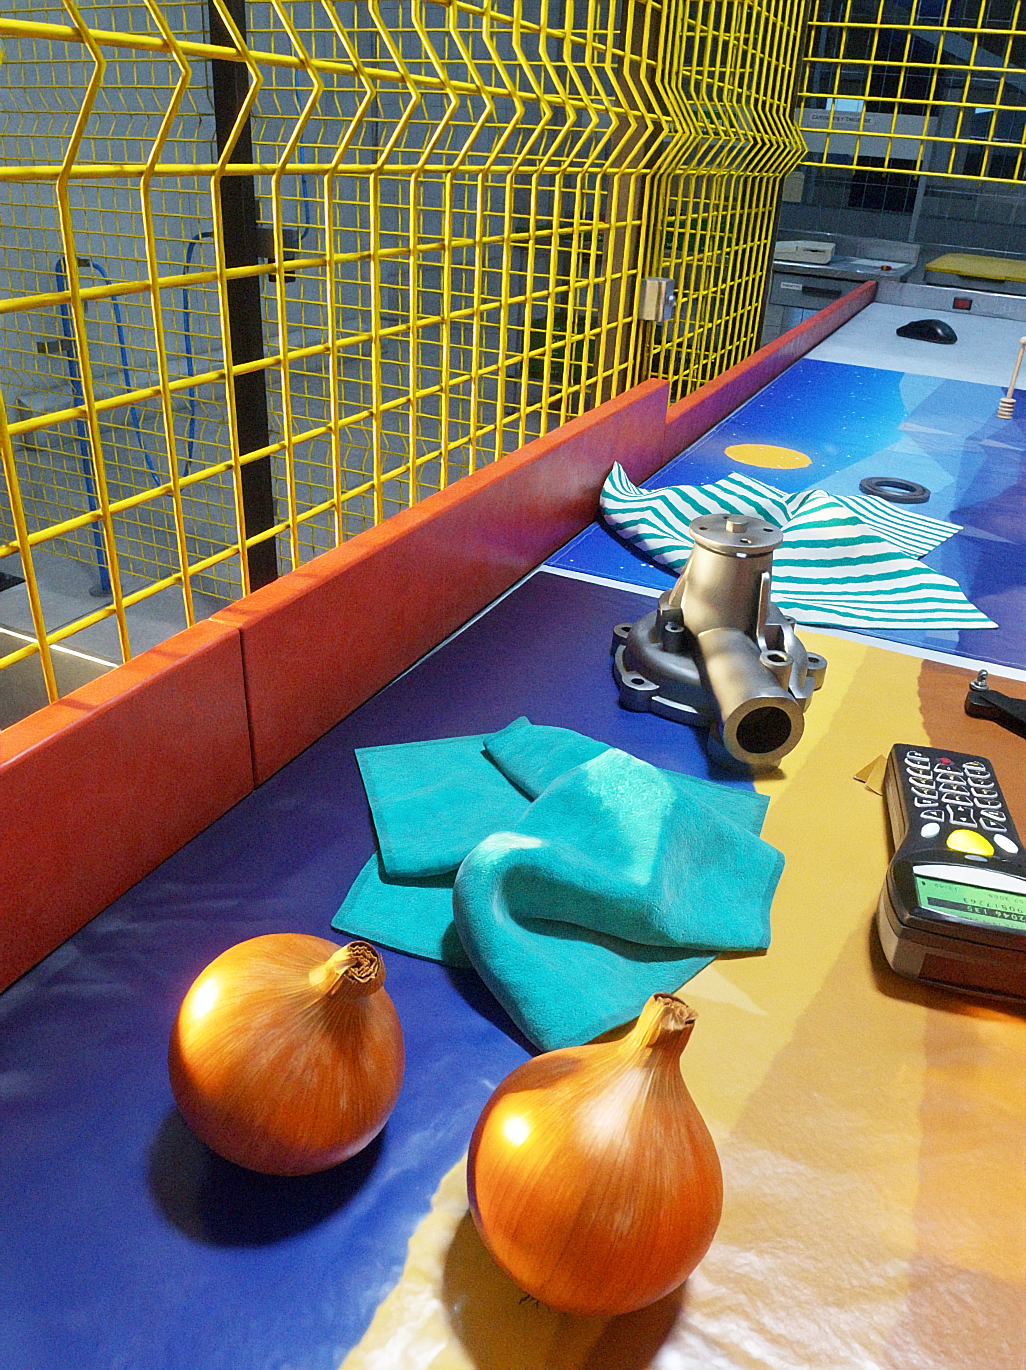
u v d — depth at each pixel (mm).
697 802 439
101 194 4148
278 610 490
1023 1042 382
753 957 417
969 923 383
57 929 401
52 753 376
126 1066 351
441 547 635
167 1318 275
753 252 1529
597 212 922
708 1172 265
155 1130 329
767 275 1647
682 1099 272
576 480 831
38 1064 349
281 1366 265
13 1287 279
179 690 436
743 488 976
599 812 440
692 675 579
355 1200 311
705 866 434
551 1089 269
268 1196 311
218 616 474
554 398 951
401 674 630
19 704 944
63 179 398
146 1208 304
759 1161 331
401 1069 315
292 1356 268
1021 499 1026
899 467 1105
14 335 3944
